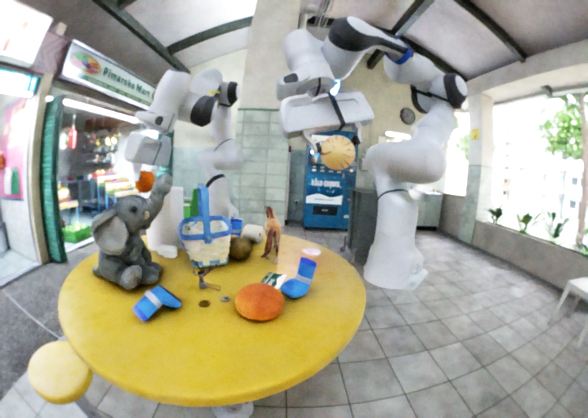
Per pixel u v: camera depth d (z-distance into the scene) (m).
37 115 1.046
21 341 0.391
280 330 0.377
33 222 1.211
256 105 1.615
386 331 1.388
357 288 0.555
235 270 0.611
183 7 2.153
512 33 1.591
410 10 2.198
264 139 1.658
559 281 1.506
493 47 2.149
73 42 1.122
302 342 0.348
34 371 0.176
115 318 0.303
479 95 3.082
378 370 1.027
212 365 0.268
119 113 3.822
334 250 3.109
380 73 4.378
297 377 0.274
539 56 1.455
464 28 2.188
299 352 0.322
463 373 0.876
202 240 0.562
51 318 0.771
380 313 1.619
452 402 0.696
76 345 0.194
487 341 1.093
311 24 3.125
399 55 0.455
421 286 2.056
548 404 0.339
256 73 1.566
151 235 0.661
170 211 0.674
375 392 0.869
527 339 0.954
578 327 0.740
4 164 0.990
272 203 1.746
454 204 4.213
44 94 1.052
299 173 4.661
